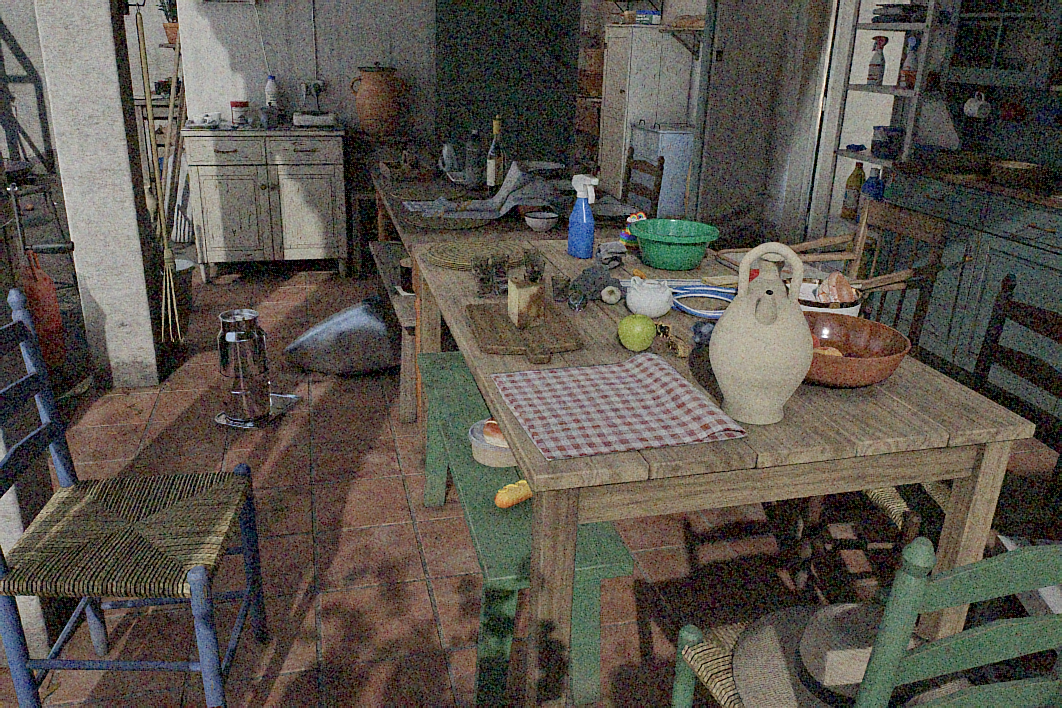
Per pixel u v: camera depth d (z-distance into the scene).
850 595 2.208
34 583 1.439
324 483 2.678
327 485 2.662
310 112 4.667
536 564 1.340
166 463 2.758
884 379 1.562
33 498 1.828
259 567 1.905
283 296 4.535
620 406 1.473
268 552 2.307
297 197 4.657
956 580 0.909
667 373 1.568
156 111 6.186
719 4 5.360
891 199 3.930
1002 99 3.806
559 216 3.053
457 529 2.450
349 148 4.774
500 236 2.716
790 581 2.259
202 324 4.065
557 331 1.798
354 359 3.449
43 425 1.661
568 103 5.277
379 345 3.424
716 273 2.367
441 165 3.861
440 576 2.237
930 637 1.653
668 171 6.424
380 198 3.914
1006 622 0.984
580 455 1.298
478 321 1.844
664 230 2.519
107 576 1.458
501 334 1.768
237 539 2.360
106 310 3.209
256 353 2.965
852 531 2.504
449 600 2.139
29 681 1.525
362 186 5.172
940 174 3.591
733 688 1.256
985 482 1.511
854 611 1.261
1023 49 3.671
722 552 2.381
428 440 2.479
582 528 1.656
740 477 1.383
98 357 3.263
